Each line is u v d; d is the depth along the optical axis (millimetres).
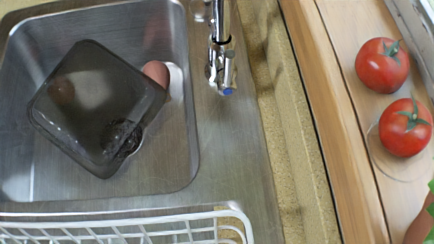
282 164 564
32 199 706
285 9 525
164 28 800
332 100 374
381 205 316
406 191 320
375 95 373
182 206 527
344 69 389
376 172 330
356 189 328
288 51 556
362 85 379
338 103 368
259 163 561
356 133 351
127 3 734
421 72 386
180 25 768
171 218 396
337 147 384
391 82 345
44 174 735
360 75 365
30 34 743
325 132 417
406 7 406
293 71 537
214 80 626
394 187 323
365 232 310
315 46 407
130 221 392
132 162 756
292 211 527
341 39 410
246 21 707
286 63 544
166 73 808
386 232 302
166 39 826
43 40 770
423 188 321
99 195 718
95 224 389
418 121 313
